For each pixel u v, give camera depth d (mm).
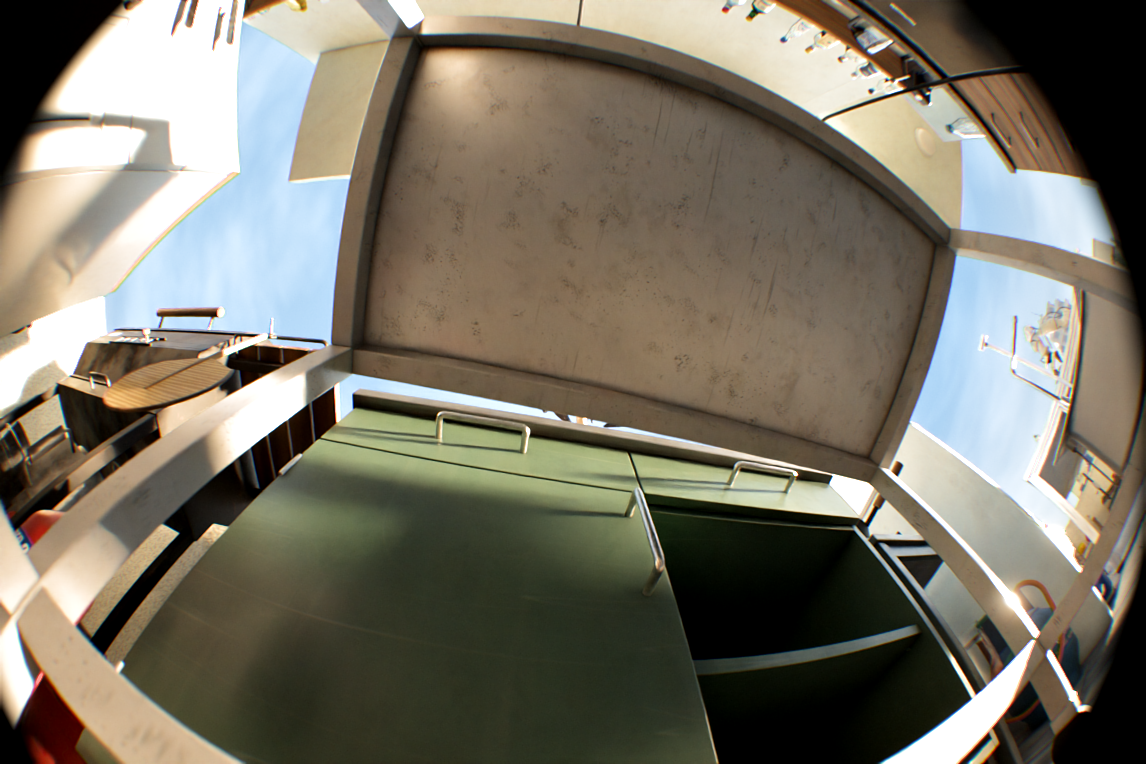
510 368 462
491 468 508
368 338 445
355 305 396
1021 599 343
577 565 370
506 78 302
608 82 303
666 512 516
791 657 308
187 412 478
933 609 349
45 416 509
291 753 143
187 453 176
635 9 1015
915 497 390
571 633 292
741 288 408
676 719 222
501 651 265
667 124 324
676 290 414
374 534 351
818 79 1038
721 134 323
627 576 365
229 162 386
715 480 588
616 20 1155
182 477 172
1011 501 497
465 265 407
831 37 585
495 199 373
